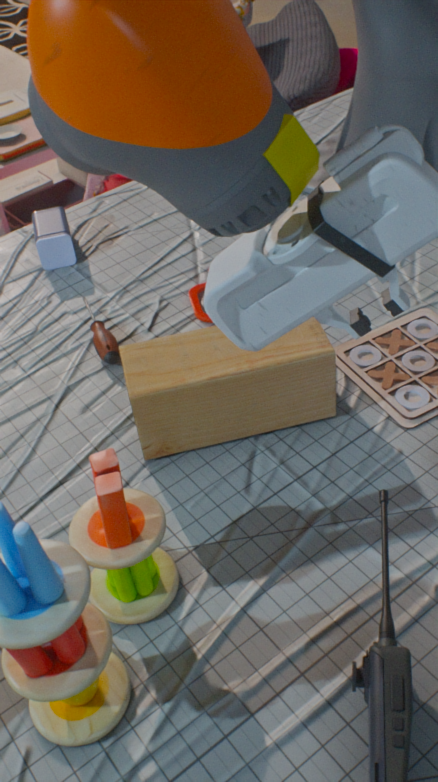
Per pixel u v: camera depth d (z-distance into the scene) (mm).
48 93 471
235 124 476
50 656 545
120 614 650
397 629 628
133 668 624
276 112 496
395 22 1005
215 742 575
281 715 585
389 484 740
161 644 638
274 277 584
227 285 578
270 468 768
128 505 640
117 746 579
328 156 1223
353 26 4409
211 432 782
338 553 687
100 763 571
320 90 1988
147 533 616
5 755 582
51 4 428
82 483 776
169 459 790
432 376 842
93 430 831
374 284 980
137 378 751
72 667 538
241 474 766
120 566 600
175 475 773
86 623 562
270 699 595
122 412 848
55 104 473
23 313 1003
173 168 487
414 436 783
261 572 680
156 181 504
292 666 613
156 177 499
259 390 762
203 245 1085
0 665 637
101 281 1041
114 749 578
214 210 512
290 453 781
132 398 732
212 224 527
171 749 574
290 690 599
